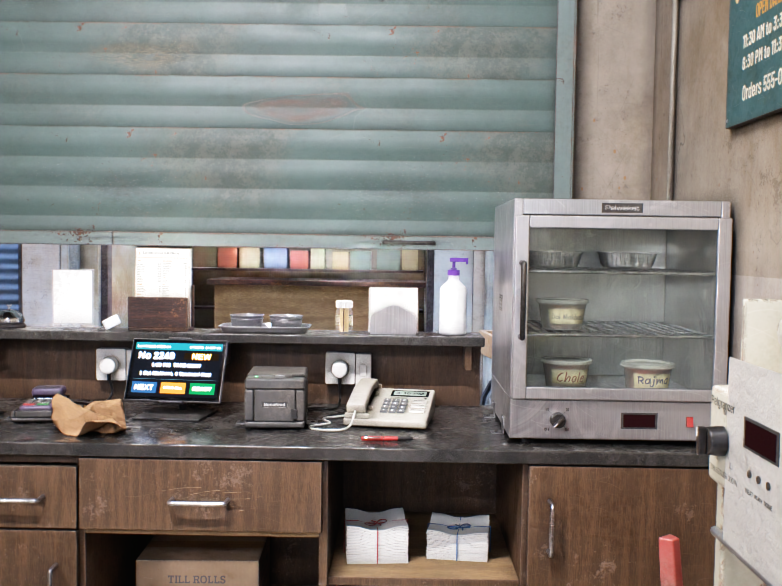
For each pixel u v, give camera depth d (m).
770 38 1.738
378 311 2.364
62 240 2.577
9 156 2.592
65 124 2.588
